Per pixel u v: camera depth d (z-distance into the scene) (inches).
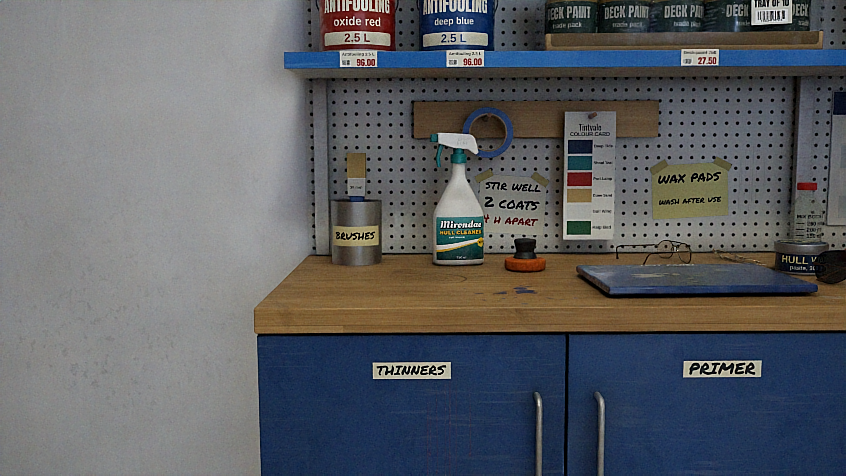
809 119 71.23
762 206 73.21
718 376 50.14
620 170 72.81
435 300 51.57
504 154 72.63
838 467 50.84
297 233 73.61
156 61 71.86
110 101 72.24
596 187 70.37
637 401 50.33
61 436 75.70
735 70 64.91
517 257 63.36
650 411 50.40
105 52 71.76
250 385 75.19
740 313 49.48
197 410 75.45
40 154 72.75
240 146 72.71
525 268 62.48
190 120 72.44
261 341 49.85
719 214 73.25
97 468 76.05
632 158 72.70
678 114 72.27
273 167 72.93
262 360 49.98
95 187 73.10
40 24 71.47
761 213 73.28
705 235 73.49
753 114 72.28
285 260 73.88
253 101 72.27
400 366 50.03
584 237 70.86
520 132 71.61
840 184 72.85
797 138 71.51
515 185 72.92
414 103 71.31
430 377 50.11
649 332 50.16
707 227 73.41
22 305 74.29
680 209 73.19
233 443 75.81
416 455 50.69
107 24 71.49
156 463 76.01
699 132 72.45
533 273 62.13
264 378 50.11
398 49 71.57
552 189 72.99
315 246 73.53
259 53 71.80
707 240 73.54
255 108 72.34
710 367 50.08
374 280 59.29
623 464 50.78
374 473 50.81
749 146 72.60
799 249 60.29
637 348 49.95
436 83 71.91
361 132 72.38
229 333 74.63
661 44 61.67
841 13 71.31
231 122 72.47
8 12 71.35
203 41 71.67
